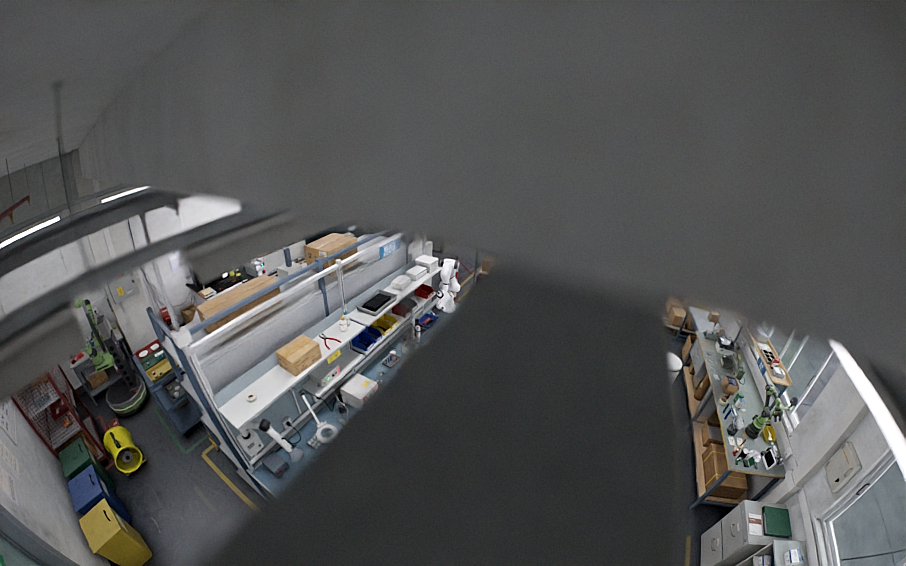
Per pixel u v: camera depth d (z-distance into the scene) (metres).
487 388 0.410
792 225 0.175
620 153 0.226
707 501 2.189
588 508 0.257
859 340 0.158
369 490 0.270
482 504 0.266
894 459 0.603
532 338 0.512
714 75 0.166
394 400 0.381
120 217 0.905
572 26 0.198
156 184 0.659
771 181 0.174
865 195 0.125
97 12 0.179
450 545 0.227
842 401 1.329
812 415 1.665
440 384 0.412
